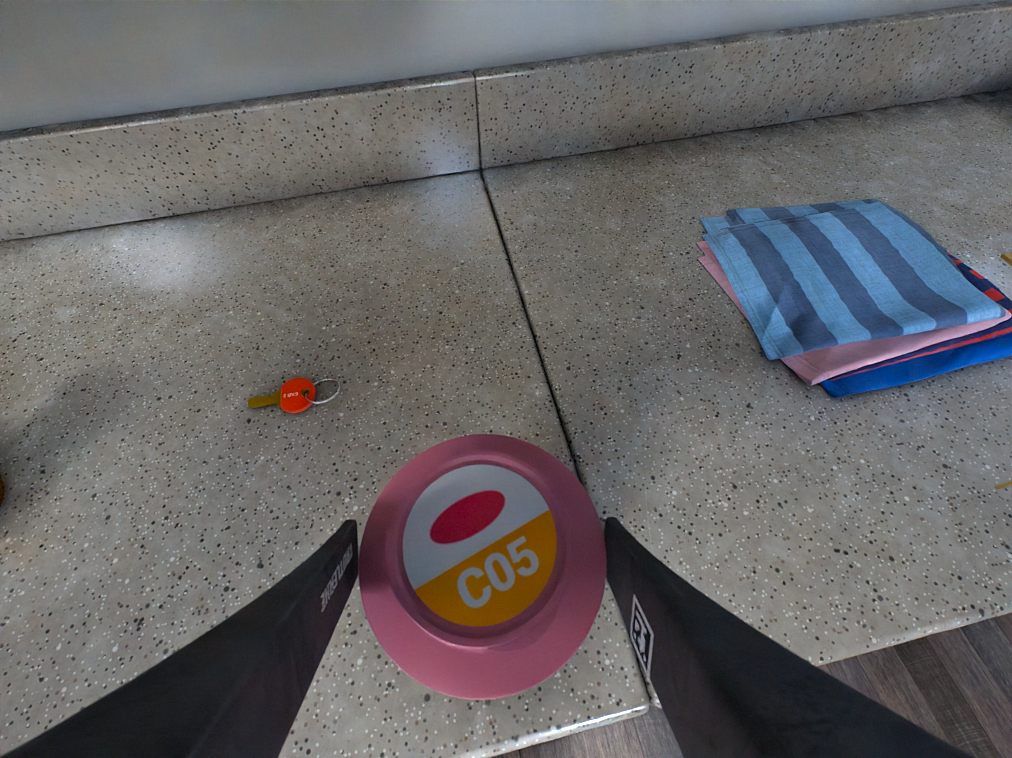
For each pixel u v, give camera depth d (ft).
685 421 1.010
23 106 1.165
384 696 0.752
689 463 0.957
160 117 1.205
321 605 0.353
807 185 1.447
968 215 1.353
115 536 0.904
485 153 1.484
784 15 1.378
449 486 0.445
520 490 0.441
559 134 1.483
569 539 0.411
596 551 0.452
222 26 1.114
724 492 0.922
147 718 0.214
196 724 0.212
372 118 1.314
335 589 0.386
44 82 1.132
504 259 1.301
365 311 1.207
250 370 1.113
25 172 1.239
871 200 1.359
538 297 1.219
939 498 0.905
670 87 1.428
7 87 1.125
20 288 1.284
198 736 0.208
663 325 1.157
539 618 0.378
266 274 1.291
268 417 1.041
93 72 1.136
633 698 0.743
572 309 1.193
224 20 1.106
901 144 1.555
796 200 1.409
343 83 1.278
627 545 0.399
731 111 1.548
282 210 1.443
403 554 0.411
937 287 1.115
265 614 0.295
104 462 0.991
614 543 0.430
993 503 0.897
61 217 1.364
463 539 0.417
